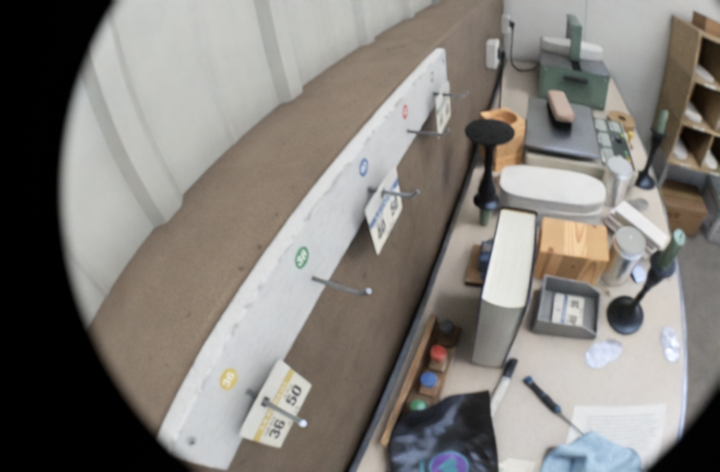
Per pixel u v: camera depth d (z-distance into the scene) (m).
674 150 1.292
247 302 0.181
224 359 0.156
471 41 0.774
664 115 0.668
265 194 0.253
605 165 0.798
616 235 0.563
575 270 0.592
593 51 1.120
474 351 0.488
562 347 0.518
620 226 0.663
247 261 0.201
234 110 0.318
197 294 0.179
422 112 0.447
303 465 0.266
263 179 0.269
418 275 0.622
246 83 0.326
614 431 0.362
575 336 0.522
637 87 1.425
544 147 0.827
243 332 0.174
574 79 1.085
